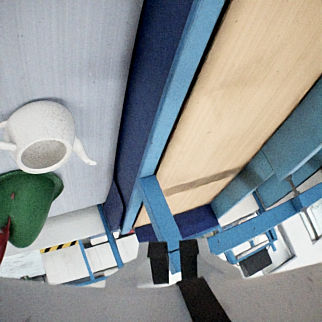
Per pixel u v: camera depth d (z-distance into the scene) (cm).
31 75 34.1
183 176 60.2
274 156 59.8
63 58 34.3
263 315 6.7
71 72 37.4
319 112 44.7
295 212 56.4
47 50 31.8
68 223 88.0
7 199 52.0
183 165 54.4
